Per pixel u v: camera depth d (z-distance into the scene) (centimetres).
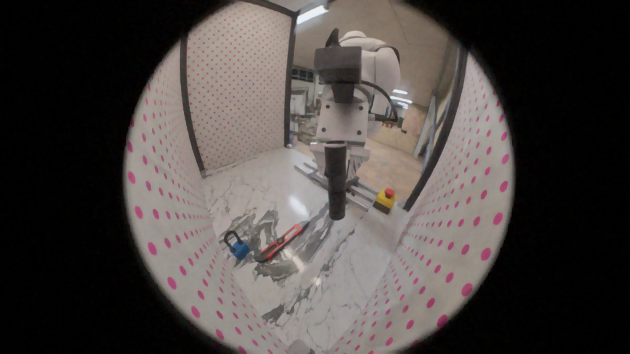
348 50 7.6
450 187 16.3
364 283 23.4
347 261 28.5
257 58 46.4
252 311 14.2
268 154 77.5
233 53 36.9
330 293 21.4
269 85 60.0
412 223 30.2
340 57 8.0
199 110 40.1
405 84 299.9
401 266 18.9
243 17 27.3
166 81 12.1
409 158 328.7
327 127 15.8
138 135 5.1
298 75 1057.6
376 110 37.0
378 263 27.8
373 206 46.4
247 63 44.6
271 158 73.1
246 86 51.3
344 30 108.1
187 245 10.0
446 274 6.8
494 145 6.3
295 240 32.7
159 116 10.5
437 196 21.2
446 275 6.7
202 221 22.2
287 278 23.6
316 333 13.7
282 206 42.9
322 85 1321.4
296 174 61.0
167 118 14.3
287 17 39.6
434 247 12.3
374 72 13.9
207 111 43.3
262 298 18.6
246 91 52.8
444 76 136.4
